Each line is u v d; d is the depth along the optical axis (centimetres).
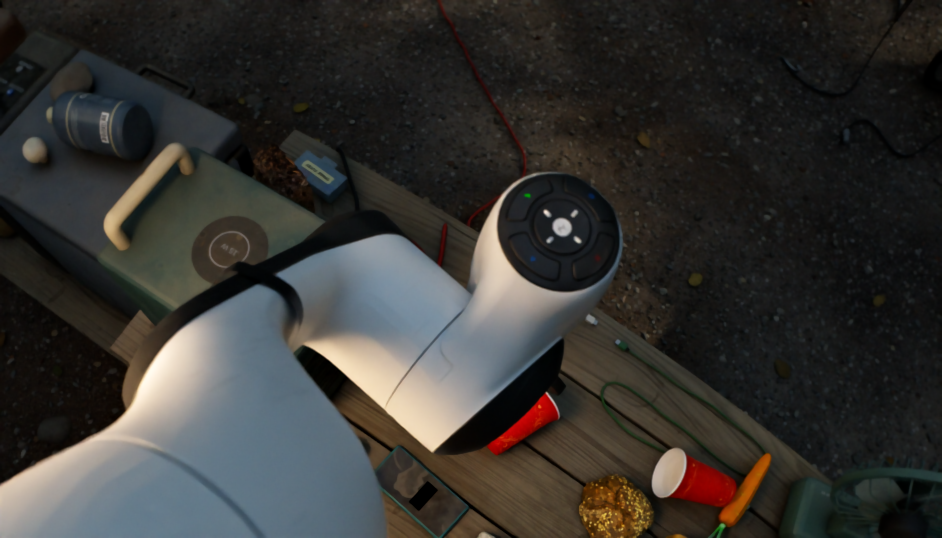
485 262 28.0
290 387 17.7
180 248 66.0
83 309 135.1
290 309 24.9
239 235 65.5
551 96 175.4
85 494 11.4
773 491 78.3
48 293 136.6
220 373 16.9
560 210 25.7
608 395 82.0
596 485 78.8
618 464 80.8
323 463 15.6
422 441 35.1
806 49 170.4
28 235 117.0
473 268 31.9
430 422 32.7
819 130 166.1
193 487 12.5
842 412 155.2
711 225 165.7
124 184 90.3
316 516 14.3
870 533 67.2
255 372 17.5
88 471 12.1
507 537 81.0
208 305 20.8
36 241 119.2
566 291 26.2
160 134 91.0
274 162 73.9
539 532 80.7
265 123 182.4
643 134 170.6
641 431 81.1
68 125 83.7
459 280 86.0
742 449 79.4
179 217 66.6
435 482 81.7
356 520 15.7
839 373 156.7
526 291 26.7
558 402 82.6
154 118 91.5
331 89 182.3
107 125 81.9
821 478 77.8
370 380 33.7
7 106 95.0
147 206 67.2
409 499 81.8
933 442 151.0
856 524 68.1
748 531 78.0
